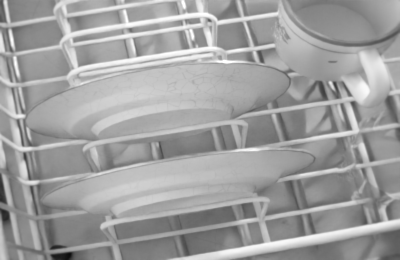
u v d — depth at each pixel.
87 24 0.634
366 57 0.511
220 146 0.600
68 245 0.579
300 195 0.589
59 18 0.552
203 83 0.450
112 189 0.437
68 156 0.600
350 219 0.586
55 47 0.600
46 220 0.583
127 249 0.578
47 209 0.587
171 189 0.439
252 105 0.504
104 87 0.437
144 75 0.430
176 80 0.442
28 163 0.595
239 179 0.447
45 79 0.592
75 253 0.577
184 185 0.435
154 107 0.458
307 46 0.527
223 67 0.441
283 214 0.562
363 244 0.581
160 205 0.461
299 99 0.615
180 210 0.486
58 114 0.469
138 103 0.452
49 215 0.560
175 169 0.422
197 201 0.471
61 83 0.618
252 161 0.437
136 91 0.444
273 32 0.633
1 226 0.462
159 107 0.458
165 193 0.443
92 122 0.475
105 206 0.462
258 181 0.466
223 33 0.632
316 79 0.587
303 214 0.585
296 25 0.507
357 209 0.589
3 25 0.603
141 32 0.605
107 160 0.599
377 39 0.503
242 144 0.556
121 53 0.626
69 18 0.635
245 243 0.578
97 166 0.574
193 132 0.526
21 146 0.577
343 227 0.584
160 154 0.599
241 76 0.458
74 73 0.518
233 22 0.609
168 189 0.438
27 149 0.573
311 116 0.611
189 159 0.413
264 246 0.459
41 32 0.631
